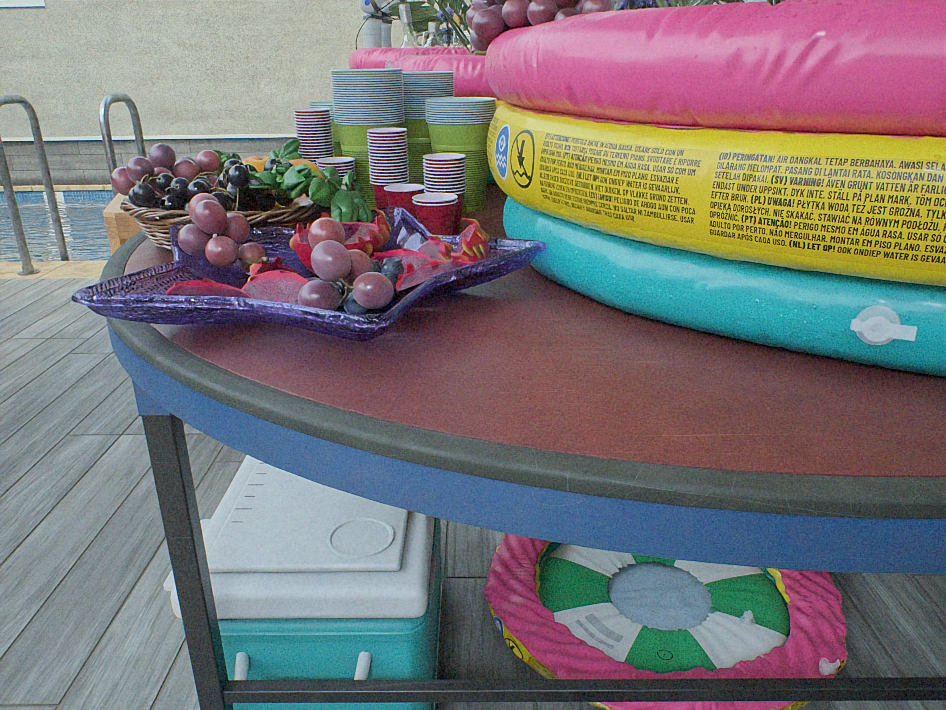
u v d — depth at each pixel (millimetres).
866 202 437
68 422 2074
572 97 576
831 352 500
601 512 387
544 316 612
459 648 1264
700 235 511
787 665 1157
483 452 403
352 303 587
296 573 885
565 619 1300
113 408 2153
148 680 1208
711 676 1132
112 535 1578
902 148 428
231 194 798
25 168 5997
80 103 5778
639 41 501
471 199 1017
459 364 520
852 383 481
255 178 798
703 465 388
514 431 426
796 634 1211
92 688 1194
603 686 826
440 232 820
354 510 987
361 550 907
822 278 489
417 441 415
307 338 572
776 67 440
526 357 530
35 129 3598
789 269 502
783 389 474
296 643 889
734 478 375
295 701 831
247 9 5518
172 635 1302
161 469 715
